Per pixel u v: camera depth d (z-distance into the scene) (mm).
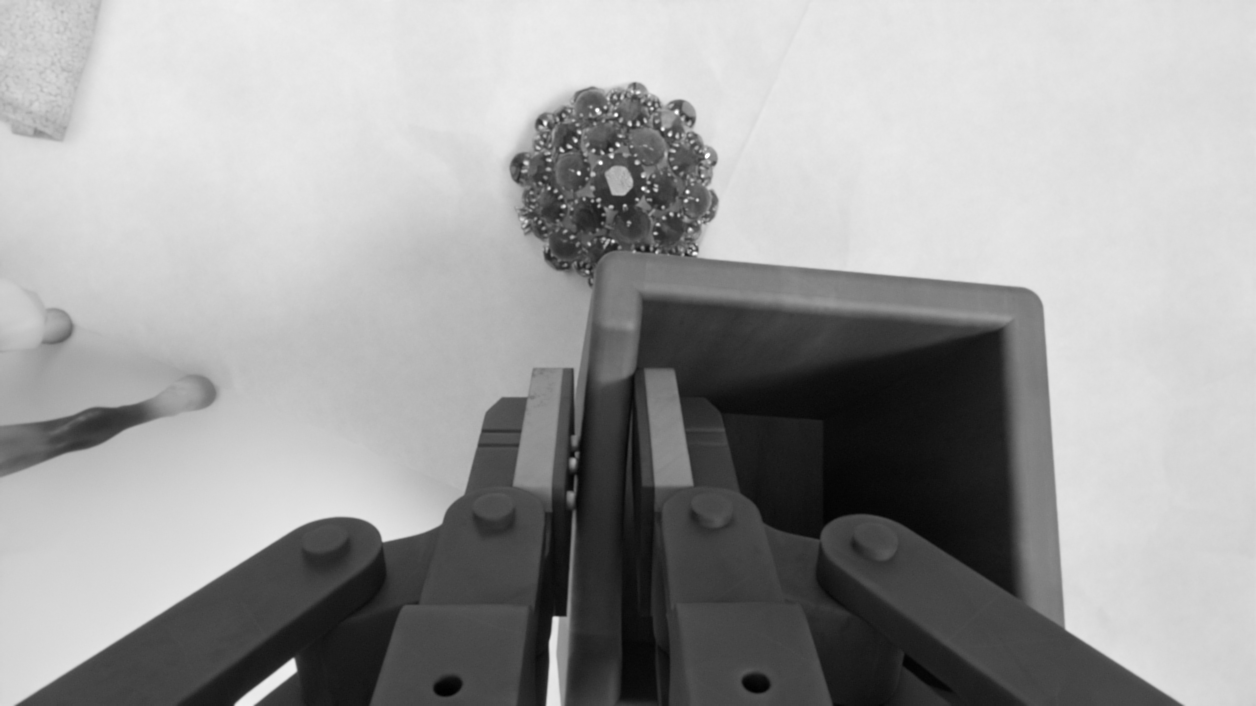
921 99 247
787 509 221
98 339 251
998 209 250
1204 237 252
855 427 203
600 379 135
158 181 246
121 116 244
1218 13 245
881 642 94
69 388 252
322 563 91
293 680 101
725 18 243
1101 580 263
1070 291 253
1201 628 265
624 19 243
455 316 251
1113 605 264
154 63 242
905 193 249
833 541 96
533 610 85
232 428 254
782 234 250
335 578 89
